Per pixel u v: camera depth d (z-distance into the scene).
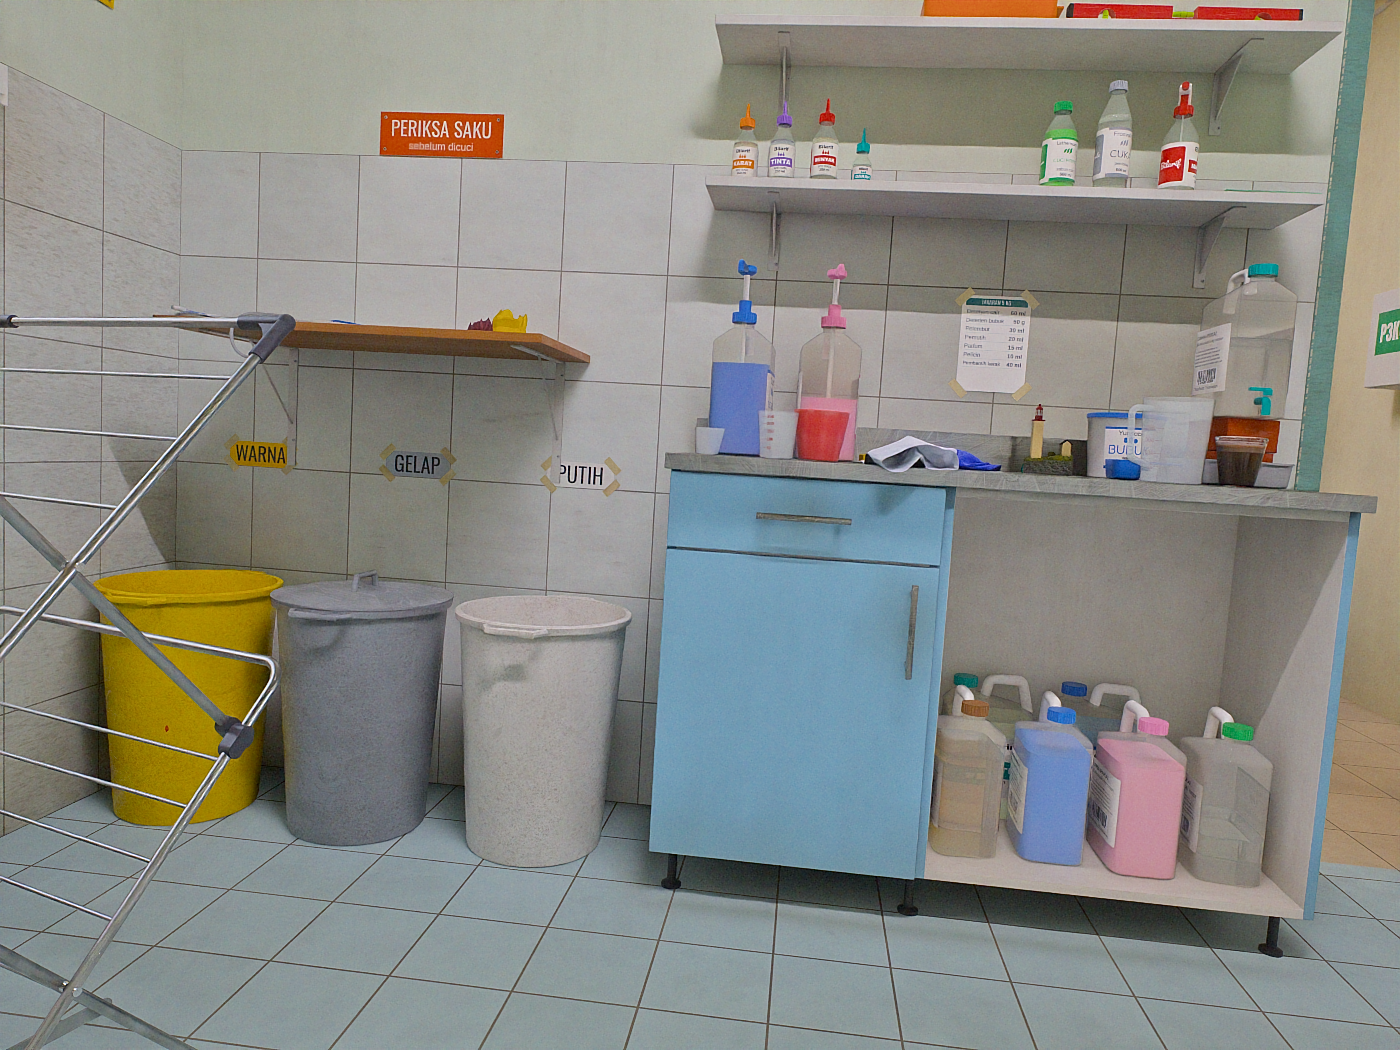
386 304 2.220
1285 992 1.587
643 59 2.112
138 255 2.130
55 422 1.930
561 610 2.144
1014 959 1.640
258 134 2.225
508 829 1.863
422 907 1.694
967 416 2.090
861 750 1.709
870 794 1.713
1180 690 2.055
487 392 2.209
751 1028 1.398
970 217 2.045
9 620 1.851
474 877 1.821
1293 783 1.723
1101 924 1.786
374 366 2.235
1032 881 1.711
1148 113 2.002
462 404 2.218
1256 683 1.888
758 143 2.097
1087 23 1.816
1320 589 1.679
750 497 1.698
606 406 2.179
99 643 2.094
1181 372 2.033
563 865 1.895
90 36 1.950
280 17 2.198
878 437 2.094
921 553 1.671
